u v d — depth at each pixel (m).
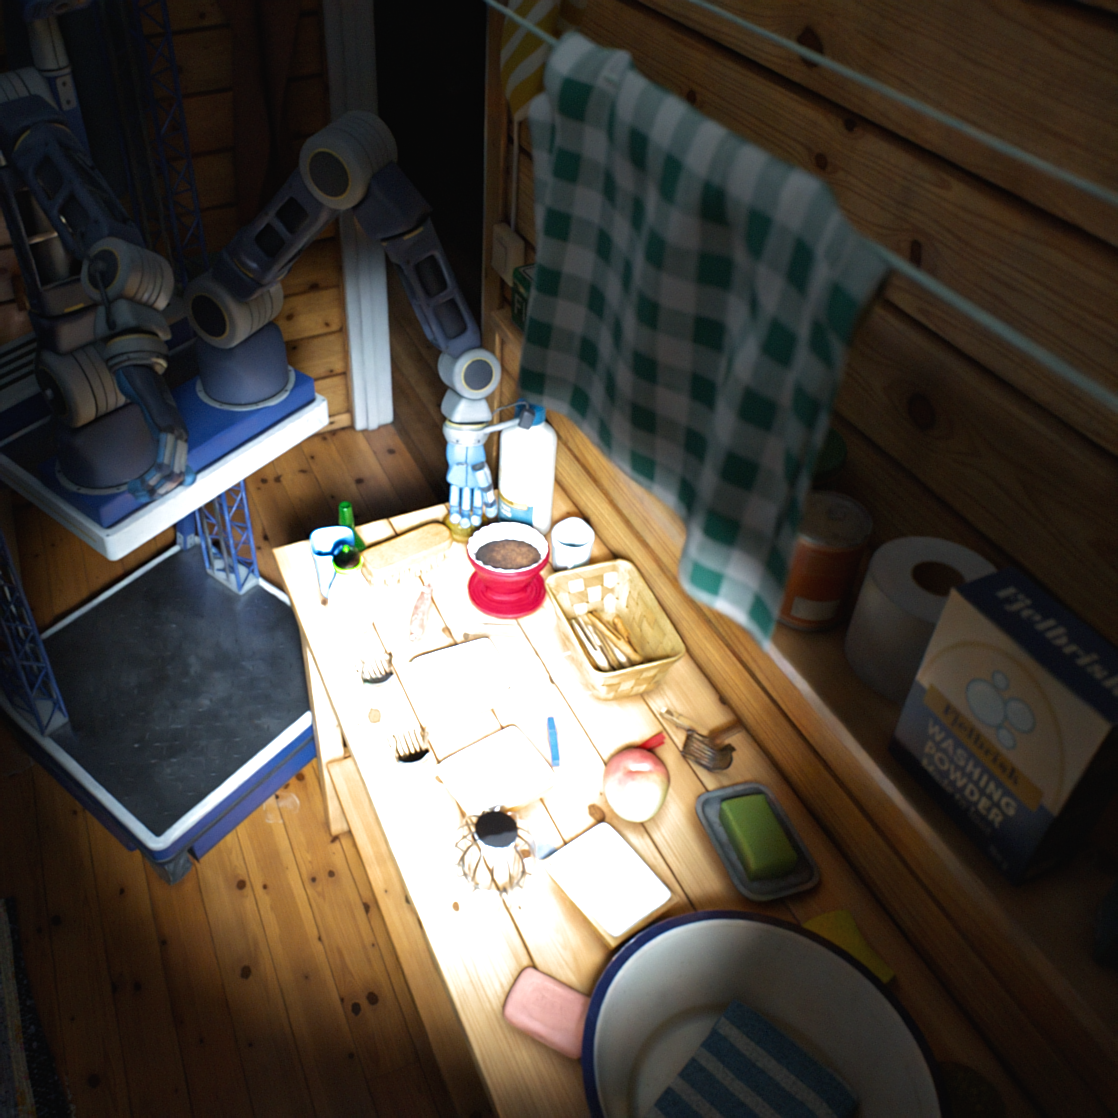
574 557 1.628
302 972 1.936
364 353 3.024
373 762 1.409
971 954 1.106
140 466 1.568
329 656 1.554
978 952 1.101
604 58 0.648
